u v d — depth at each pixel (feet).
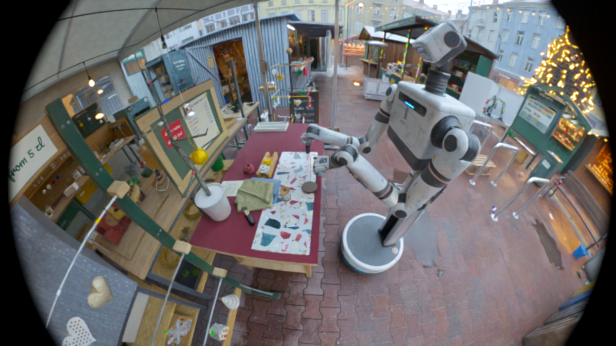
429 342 2.554
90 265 0.926
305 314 3.489
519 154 7.859
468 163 1.108
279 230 2.436
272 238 2.340
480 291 3.120
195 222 4.782
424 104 1.368
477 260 3.867
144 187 3.175
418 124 1.521
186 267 3.666
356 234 4.226
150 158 2.217
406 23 7.947
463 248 4.293
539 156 9.273
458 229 4.858
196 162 1.600
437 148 1.503
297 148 3.992
